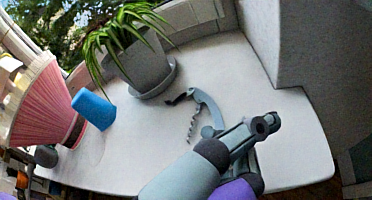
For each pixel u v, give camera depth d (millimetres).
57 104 212
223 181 66
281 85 175
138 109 260
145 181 185
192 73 251
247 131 79
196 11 234
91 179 230
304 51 119
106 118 261
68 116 260
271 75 184
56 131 230
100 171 229
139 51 177
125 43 181
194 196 54
